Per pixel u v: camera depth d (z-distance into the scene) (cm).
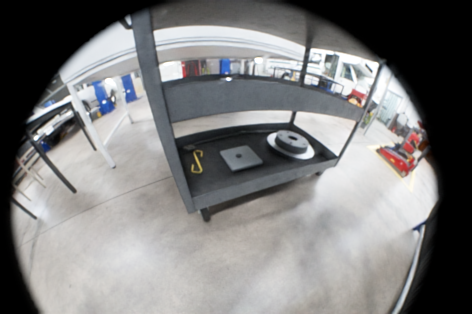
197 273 48.9
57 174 55.8
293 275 47.0
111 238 55.9
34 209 66.9
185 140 74.1
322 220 61.1
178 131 119.5
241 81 20.6
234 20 22.1
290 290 43.6
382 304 29.9
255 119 136.4
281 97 25.7
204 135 76.2
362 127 190.1
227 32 42.7
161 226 60.7
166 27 22.2
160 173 82.5
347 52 22.5
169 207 66.9
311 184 76.0
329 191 72.9
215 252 53.9
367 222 58.5
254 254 53.1
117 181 80.6
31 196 81.5
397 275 35.4
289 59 78.4
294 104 28.1
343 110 33.1
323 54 286.2
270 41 50.8
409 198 70.7
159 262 50.8
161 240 56.6
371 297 34.1
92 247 51.9
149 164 89.2
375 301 32.2
